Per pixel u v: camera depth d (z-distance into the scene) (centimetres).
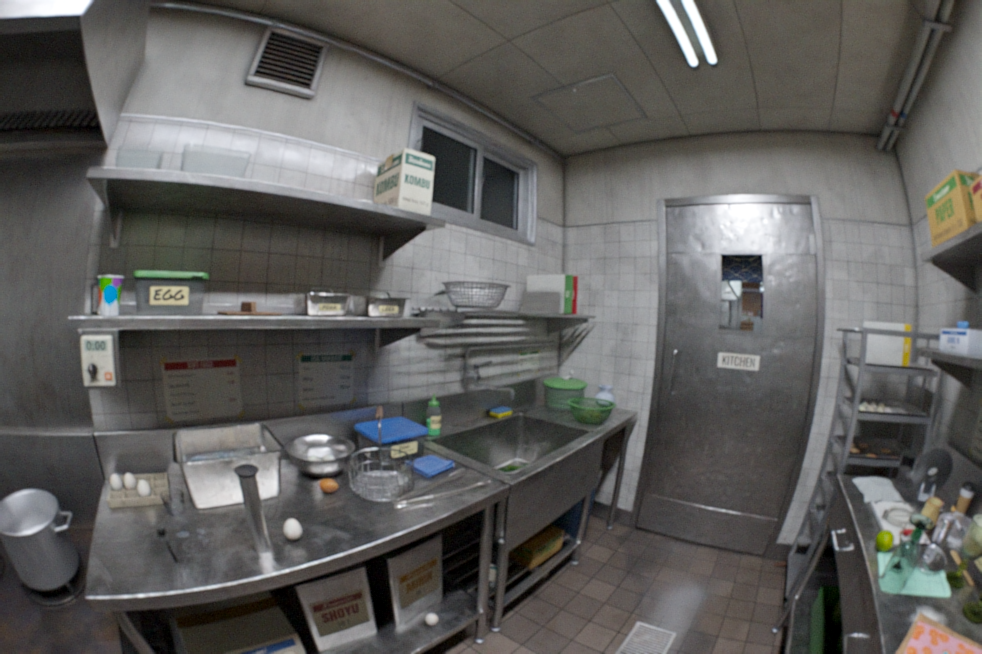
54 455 41.9
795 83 87.3
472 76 141.9
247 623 60.5
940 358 39.5
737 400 158.4
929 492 36.1
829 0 33.6
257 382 102.4
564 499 135.0
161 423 76.7
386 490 96.4
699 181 169.6
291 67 93.3
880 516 43.1
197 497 63.9
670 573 143.1
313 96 102.4
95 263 57.8
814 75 75.2
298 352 113.2
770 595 100.6
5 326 30.1
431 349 157.2
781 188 136.0
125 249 65.6
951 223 30.2
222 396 93.1
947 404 44.8
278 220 103.9
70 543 30.0
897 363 75.3
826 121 100.4
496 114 178.2
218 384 92.1
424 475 109.1
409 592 98.2
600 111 163.1
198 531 55.9
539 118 180.0
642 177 193.8
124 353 67.6
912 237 78.0
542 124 186.8
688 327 179.0
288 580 53.6
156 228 72.9
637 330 200.3
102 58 25.0
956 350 33.7
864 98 66.3
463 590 126.5
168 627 60.0
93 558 28.3
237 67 80.2
